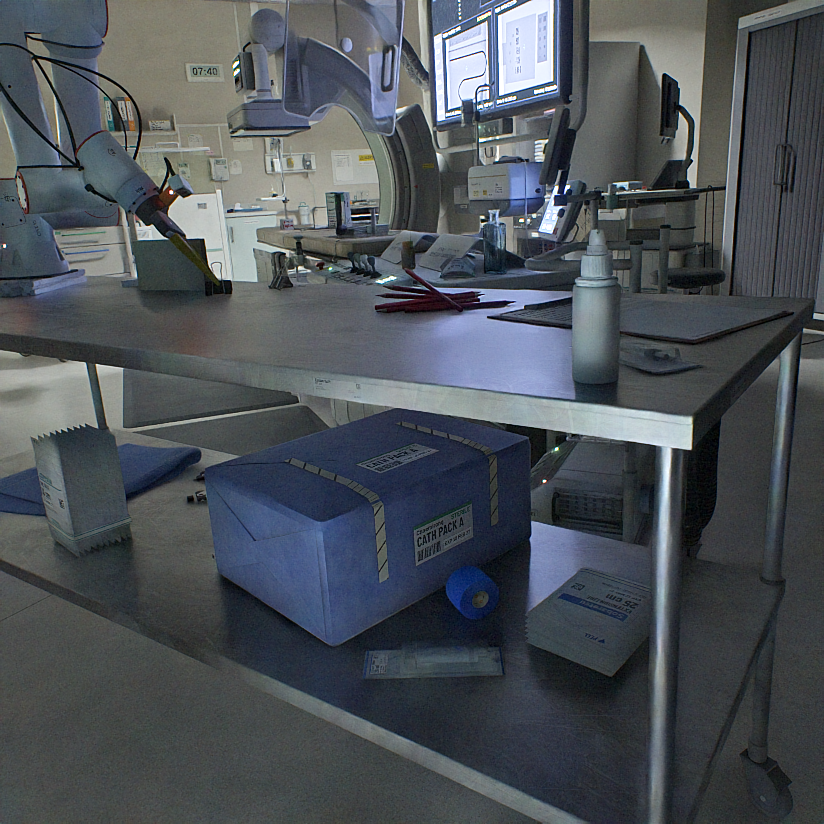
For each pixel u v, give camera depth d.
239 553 1.194
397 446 1.265
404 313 1.132
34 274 1.696
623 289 4.933
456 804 1.319
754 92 5.034
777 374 3.924
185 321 1.174
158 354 0.951
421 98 8.187
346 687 0.975
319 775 1.402
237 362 0.869
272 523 1.094
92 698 1.661
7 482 1.779
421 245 3.116
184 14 7.683
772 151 4.972
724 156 5.530
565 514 1.639
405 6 8.203
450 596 1.118
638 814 0.760
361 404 2.959
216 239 6.735
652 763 0.698
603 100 5.778
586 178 5.887
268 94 4.681
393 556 1.102
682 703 0.913
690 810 0.762
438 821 1.287
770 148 4.982
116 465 1.410
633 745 0.850
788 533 2.221
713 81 5.336
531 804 0.791
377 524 1.066
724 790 1.320
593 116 5.779
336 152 8.583
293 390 0.828
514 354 0.818
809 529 2.239
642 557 1.263
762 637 1.035
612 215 5.570
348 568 1.043
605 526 1.636
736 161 5.228
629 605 1.036
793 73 4.746
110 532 1.424
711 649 1.012
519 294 1.256
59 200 1.455
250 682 1.034
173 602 1.208
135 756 1.480
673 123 4.571
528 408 0.662
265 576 1.152
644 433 0.606
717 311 0.973
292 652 1.056
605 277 0.660
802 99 4.718
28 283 1.633
